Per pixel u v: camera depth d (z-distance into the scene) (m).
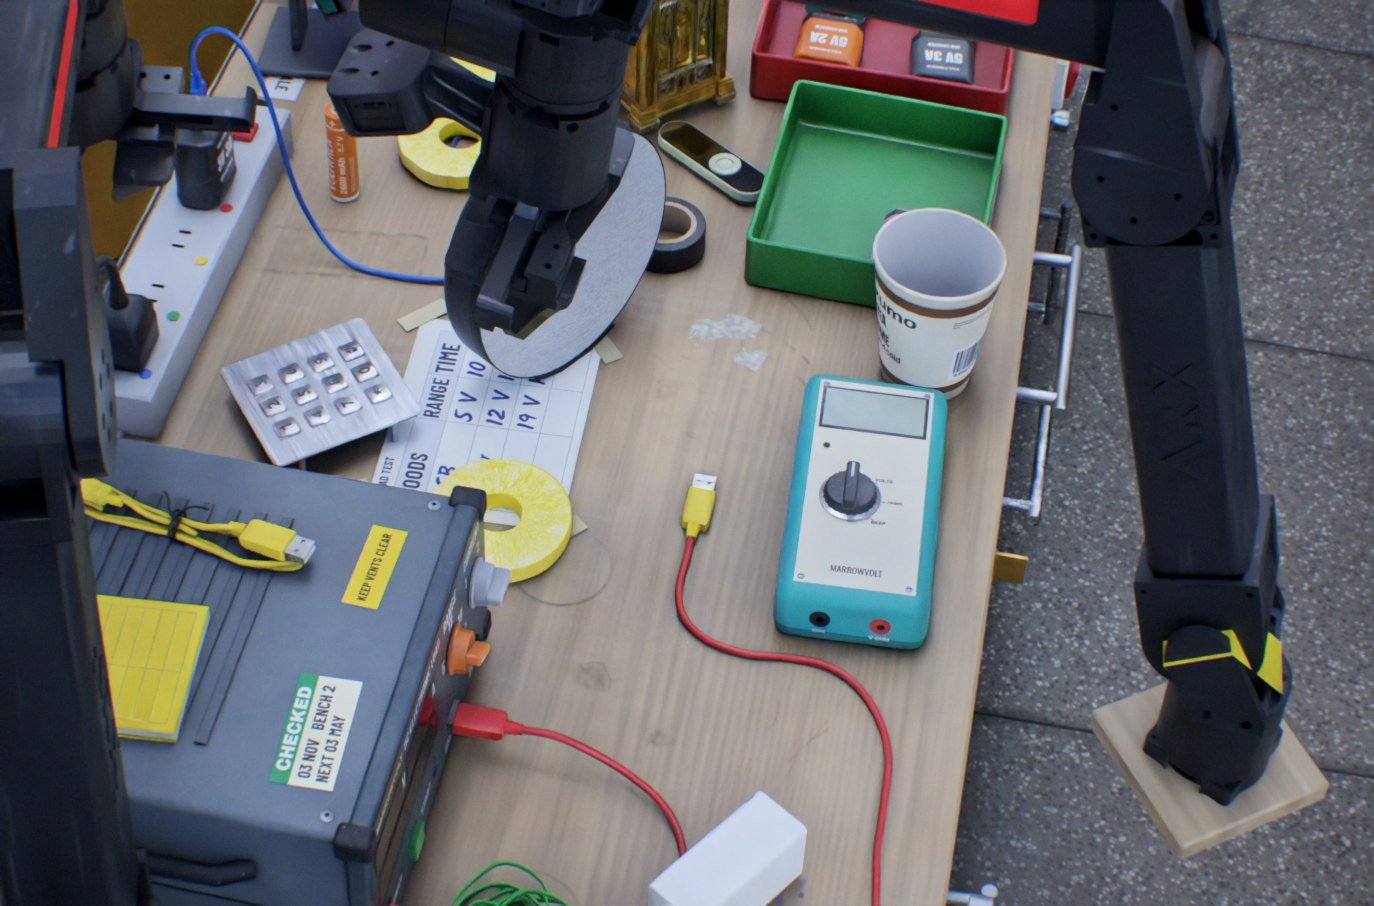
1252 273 2.898
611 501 1.354
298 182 1.535
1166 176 0.959
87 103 1.106
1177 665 1.139
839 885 1.183
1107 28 0.942
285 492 1.212
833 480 1.310
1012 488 2.637
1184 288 1.013
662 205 1.420
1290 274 2.899
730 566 1.324
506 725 1.207
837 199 1.534
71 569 0.872
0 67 0.866
